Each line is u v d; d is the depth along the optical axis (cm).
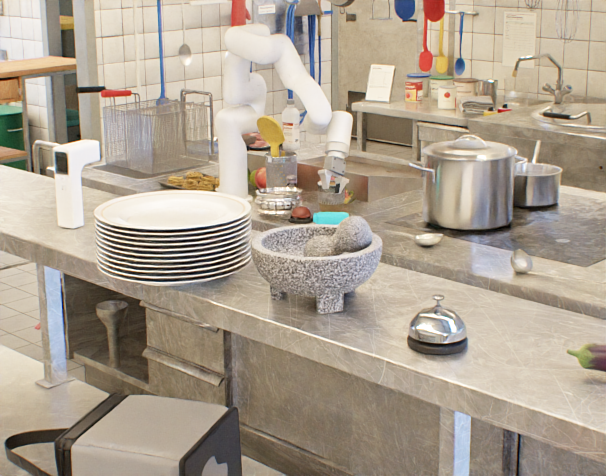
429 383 148.0
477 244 331.5
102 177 425.0
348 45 994.3
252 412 390.4
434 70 681.6
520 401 138.7
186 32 699.3
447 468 167.6
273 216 365.8
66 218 219.2
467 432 167.5
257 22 738.3
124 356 459.2
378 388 342.3
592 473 293.2
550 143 532.7
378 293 179.6
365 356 155.3
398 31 951.8
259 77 378.6
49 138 809.3
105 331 475.1
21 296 593.0
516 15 633.5
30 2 794.0
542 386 143.1
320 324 166.1
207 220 187.7
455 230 346.3
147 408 190.5
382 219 360.5
